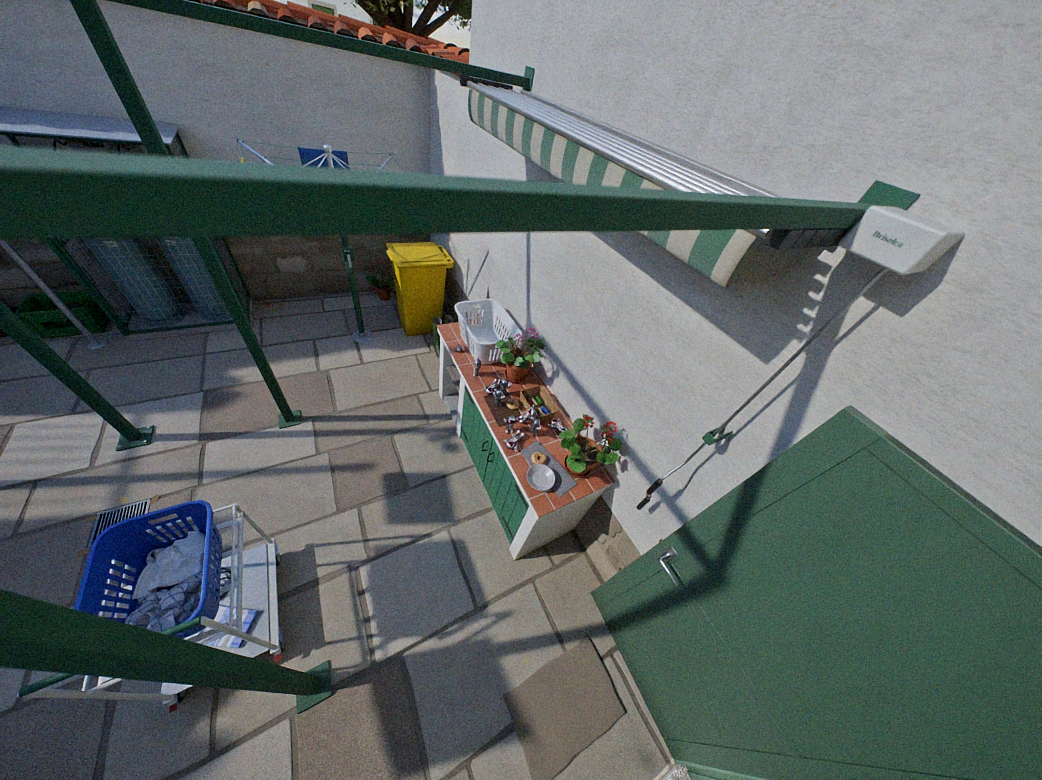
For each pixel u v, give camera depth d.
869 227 0.765
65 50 2.202
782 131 0.974
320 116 2.976
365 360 3.455
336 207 0.291
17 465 2.211
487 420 2.148
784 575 1.109
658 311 1.482
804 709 1.130
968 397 0.783
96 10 1.157
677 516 1.644
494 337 2.756
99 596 1.279
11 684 1.579
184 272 2.968
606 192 0.424
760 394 1.184
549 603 2.233
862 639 0.946
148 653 0.696
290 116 2.891
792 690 1.155
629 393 1.748
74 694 1.138
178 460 2.424
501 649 2.016
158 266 3.189
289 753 1.592
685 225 0.517
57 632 0.528
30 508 2.063
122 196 0.229
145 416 2.605
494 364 2.532
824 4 0.847
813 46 0.881
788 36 0.919
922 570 0.811
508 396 2.323
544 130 1.318
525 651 2.031
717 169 1.142
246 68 2.598
